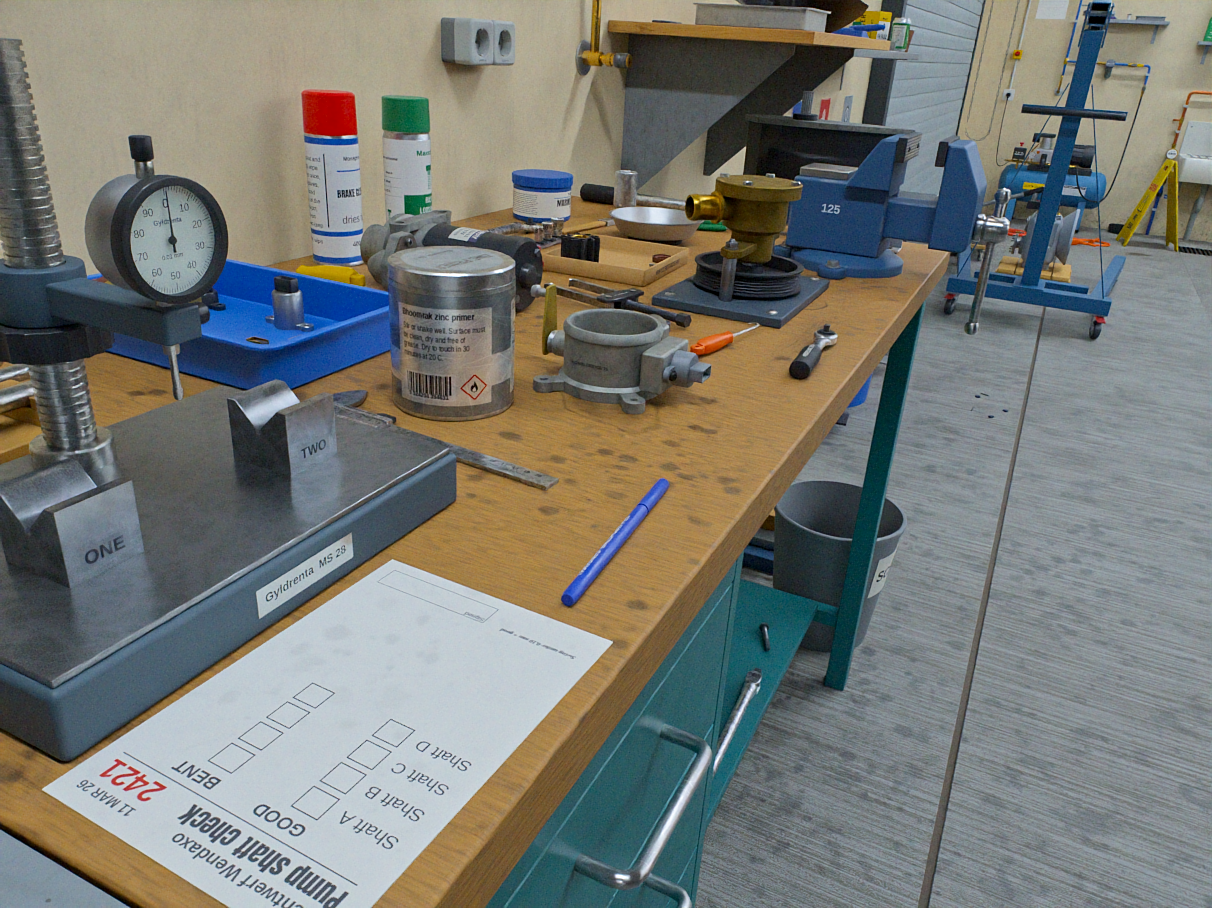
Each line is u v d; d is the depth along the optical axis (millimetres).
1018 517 2617
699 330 1004
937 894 1422
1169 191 6685
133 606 414
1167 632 2125
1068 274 5213
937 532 2505
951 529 2526
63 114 888
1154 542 2527
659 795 689
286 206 1169
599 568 530
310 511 503
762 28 1687
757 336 996
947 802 1606
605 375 780
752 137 2107
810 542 1860
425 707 421
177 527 479
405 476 552
